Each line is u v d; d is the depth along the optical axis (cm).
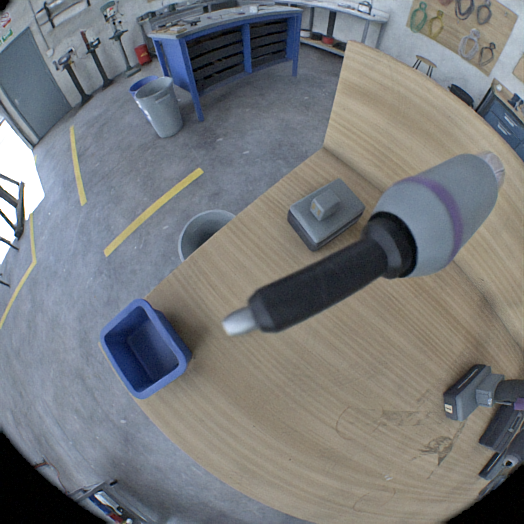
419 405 20.7
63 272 111.2
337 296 8.6
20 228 121.7
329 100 196.2
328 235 29.7
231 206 138.9
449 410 17.6
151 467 52.5
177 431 19.2
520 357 19.4
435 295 29.6
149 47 269.8
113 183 148.0
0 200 144.0
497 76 116.6
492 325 25.3
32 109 152.7
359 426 20.4
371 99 26.6
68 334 90.4
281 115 181.1
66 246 121.1
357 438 19.3
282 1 209.0
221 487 52.3
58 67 138.8
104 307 104.6
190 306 29.1
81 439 46.5
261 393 23.7
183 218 134.6
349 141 36.3
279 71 224.9
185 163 155.2
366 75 24.0
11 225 107.4
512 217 17.2
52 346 81.8
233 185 146.1
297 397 23.4
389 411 21.1
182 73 147.1
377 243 9.3
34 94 139.5
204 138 167.3
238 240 33.9
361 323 28.3
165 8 211.8
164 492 39.9
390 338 27.0
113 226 130.7
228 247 33.3
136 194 142.9
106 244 124.3
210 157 157.6
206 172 151.1
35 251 115.5
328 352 26.5
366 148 34.3
